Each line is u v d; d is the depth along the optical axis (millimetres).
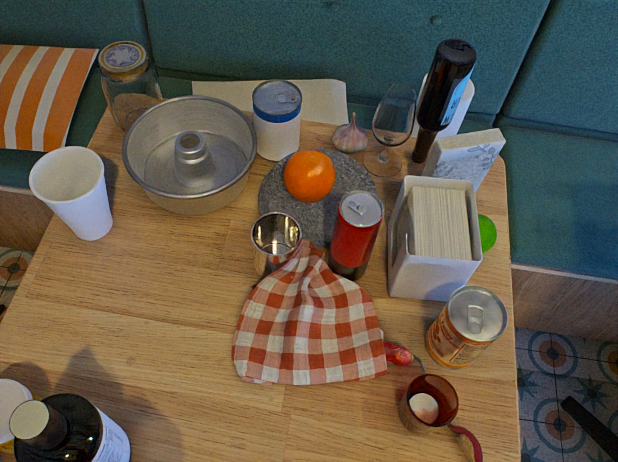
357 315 730
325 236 791
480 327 630
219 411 664
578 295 1274
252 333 716
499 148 739
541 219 1181
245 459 636
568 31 1112
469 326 630
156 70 1400
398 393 687
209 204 795
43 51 1260
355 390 686
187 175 824
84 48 1317
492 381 701
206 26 1229
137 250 780
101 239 787
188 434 648
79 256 770
